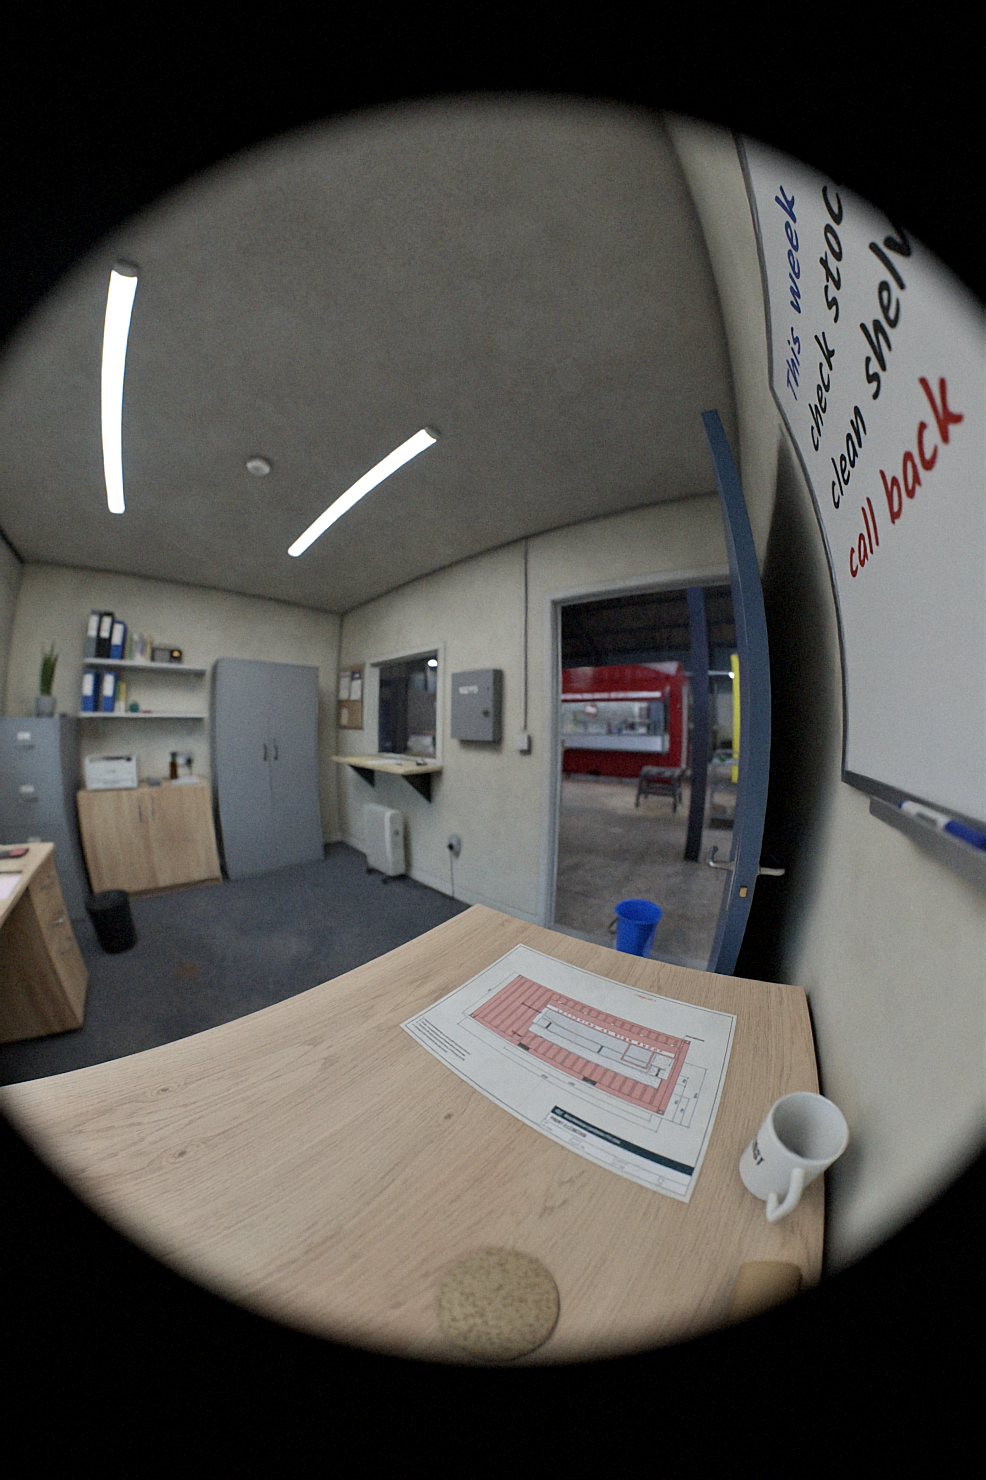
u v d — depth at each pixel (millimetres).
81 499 752
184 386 539
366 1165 160
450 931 641
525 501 1591
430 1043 345
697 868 2679
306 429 938
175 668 1904
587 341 649
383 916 1990
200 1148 112
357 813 3155
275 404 772
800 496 470
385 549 2072
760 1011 338
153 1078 158
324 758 3263
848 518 282
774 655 1079
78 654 1347
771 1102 190
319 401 817
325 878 2430
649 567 1549
